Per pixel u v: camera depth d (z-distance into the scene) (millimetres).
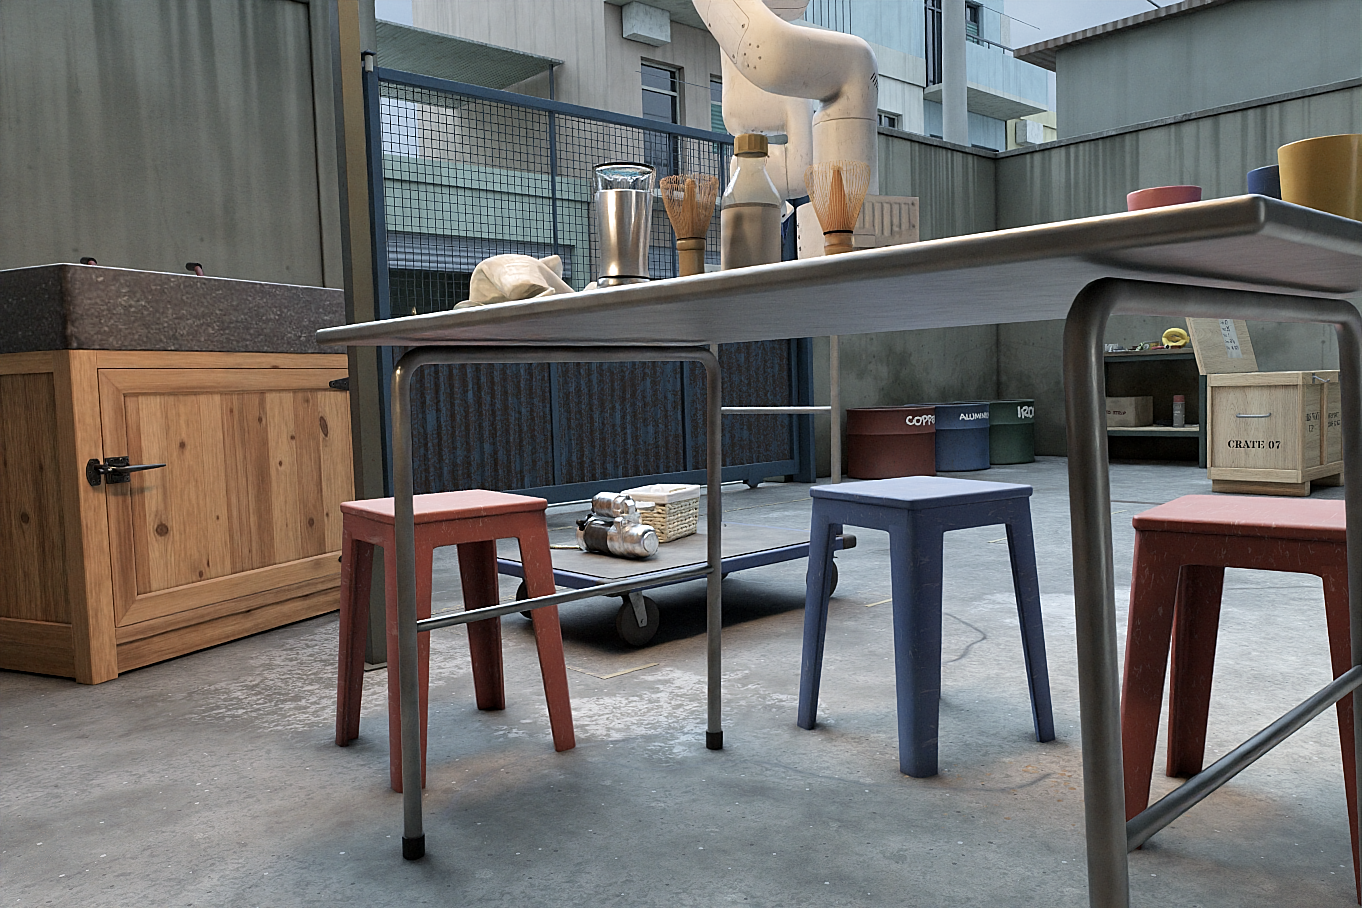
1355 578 1069
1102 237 602
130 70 3954
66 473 2340
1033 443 7413
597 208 1019
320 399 2999
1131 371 7392
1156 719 1368
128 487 2436
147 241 4010
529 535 1805
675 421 5775
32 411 2397
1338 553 1236
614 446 5486
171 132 4058
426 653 1688
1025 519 1785
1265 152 6658
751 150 990
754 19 1223
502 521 1774
